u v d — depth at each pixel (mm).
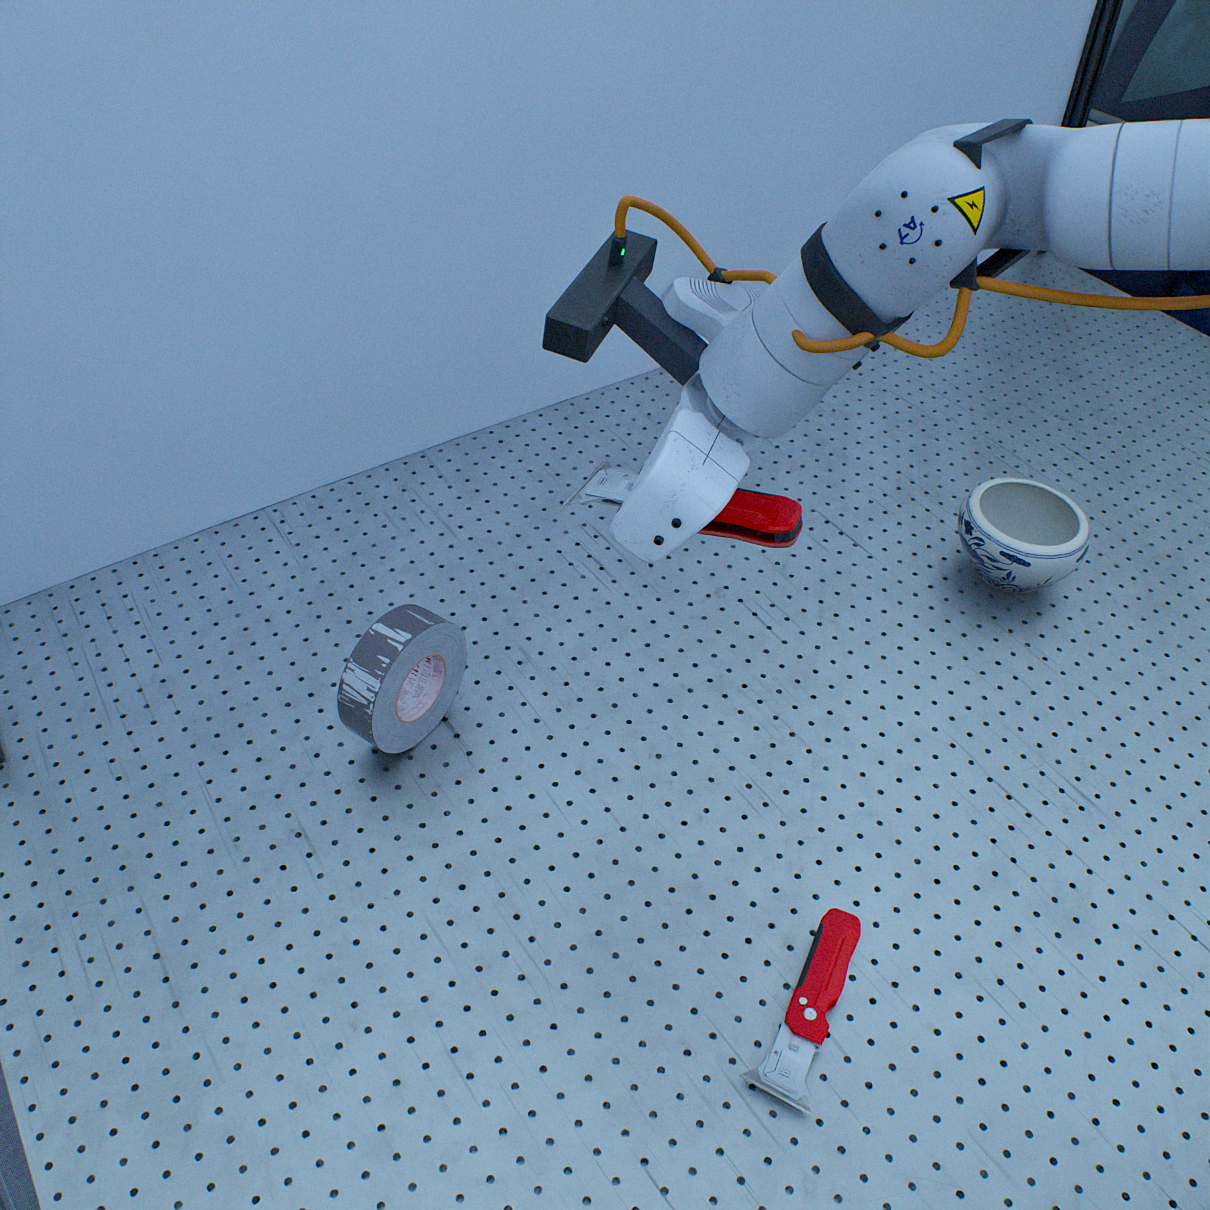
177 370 1078
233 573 1167
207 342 1078
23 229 903
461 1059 778
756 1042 795
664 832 931
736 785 968
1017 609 1143
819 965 816
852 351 583
